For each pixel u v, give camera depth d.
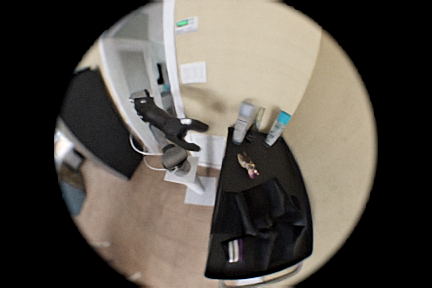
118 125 0.632
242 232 0.157
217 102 0.477
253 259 0.080
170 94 1.705
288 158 0.372
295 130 0.378
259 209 0.205
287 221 0.149
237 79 0.343
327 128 0.151
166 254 0.308
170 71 0.318
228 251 0.104
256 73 0.291
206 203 0.848
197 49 0.228
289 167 0.328
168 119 0.188
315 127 0.222
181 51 0.232
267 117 0.479
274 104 0.395
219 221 0.174
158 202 0.777
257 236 0.140
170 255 0.311
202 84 0.394
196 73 0.339
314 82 0.159
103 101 0.313
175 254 0.338
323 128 0.174
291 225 0.129
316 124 0.214
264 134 0.493
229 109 0.501
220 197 0.239
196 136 0.751
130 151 0.907
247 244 0.121
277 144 0.455
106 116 0.418
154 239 0.411
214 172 1.178
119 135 0.676
